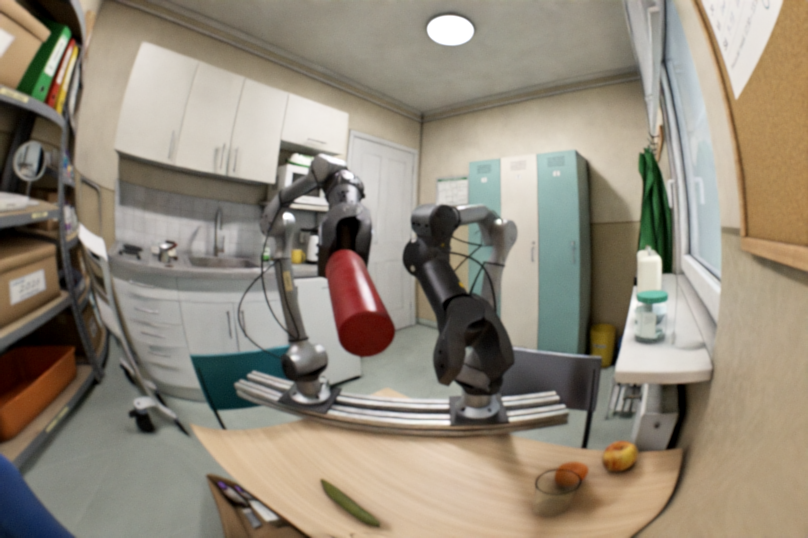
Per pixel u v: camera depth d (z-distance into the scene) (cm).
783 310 15.8
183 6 130.5
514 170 243.1
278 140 183.8
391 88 302.3
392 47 227.0
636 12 88.7
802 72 12.3
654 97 98.3
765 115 20.8
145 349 51.1
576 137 268.5
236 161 155.6
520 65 257.9
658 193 145.3
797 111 14.2
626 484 25.1
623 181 239.0
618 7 173.3
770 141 20.3
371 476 31.4
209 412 69.1
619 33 201.7
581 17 187.9
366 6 176.0
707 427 25.0
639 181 231.8
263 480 14.5
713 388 31.5
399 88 302.9
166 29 123.4
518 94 309.3
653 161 150.1
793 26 11.8
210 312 105.8
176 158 119.5
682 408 51.2
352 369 172.6
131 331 45.6
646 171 152.4
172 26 127.9
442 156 345.9
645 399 54.6
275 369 64.7
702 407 33.5
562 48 228.1
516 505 25.5
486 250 241.8
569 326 194.0
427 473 35.3
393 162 325.5
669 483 19.1
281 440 33.8
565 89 281.1
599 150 255.0
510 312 219.6
